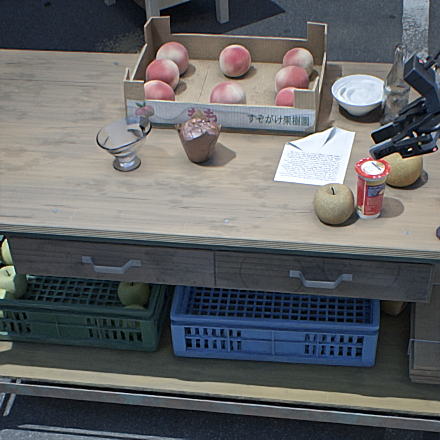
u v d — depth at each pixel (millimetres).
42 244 2118
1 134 2244
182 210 2024
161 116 2201
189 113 2180
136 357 2510
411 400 2368
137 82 2146
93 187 2092
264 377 2442
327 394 2394
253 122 2169
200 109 2166
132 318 2432
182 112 2181
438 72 2327
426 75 1344
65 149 2192
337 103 2260
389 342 2501
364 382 2414
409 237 1931
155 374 2467
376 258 1984
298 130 2165
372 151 1431
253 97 2279
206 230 1977
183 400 2430
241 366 2471
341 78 2234
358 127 2192
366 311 2558
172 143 2186
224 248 2028
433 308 2501
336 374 2436
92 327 2478
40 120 2275
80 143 2204
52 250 2127
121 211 2032
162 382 2448
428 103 1373
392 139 1409
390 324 2544
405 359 2459
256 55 2366
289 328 2381
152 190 2075
